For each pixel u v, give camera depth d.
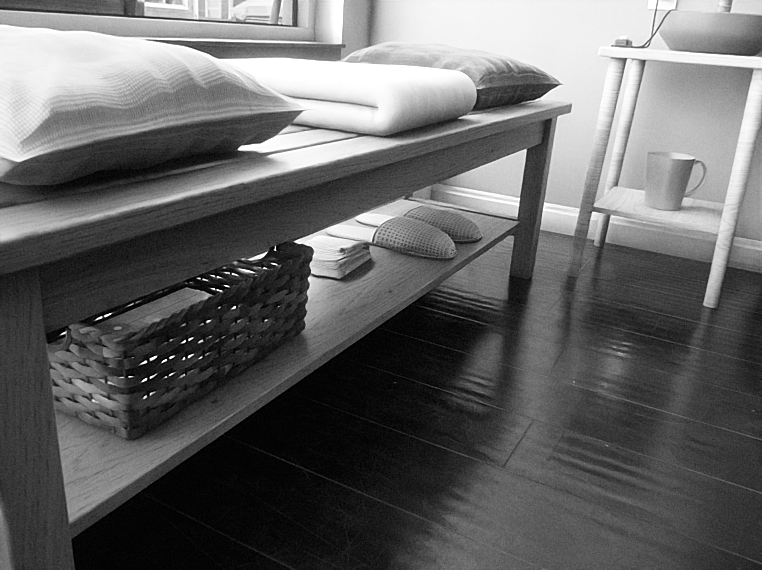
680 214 1.645
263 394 0.808
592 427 1.051
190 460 0.907
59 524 0.522
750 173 1.811
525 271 1.671
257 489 0.860
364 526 0.809
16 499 0.481
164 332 0.689
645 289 1.666
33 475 0.489
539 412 1.083
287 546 0.770
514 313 1.465
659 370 1.253
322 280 1.178
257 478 0.880
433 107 0.956
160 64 0.580
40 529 0.506
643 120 1.902
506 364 1.234
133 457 0.676
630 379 1.211
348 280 1.186
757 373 1.268
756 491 0.925
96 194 0.521
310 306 1.066
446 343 1.301
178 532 0.779
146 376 0.690
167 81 0.574
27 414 0.473
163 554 0.746
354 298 1.110
